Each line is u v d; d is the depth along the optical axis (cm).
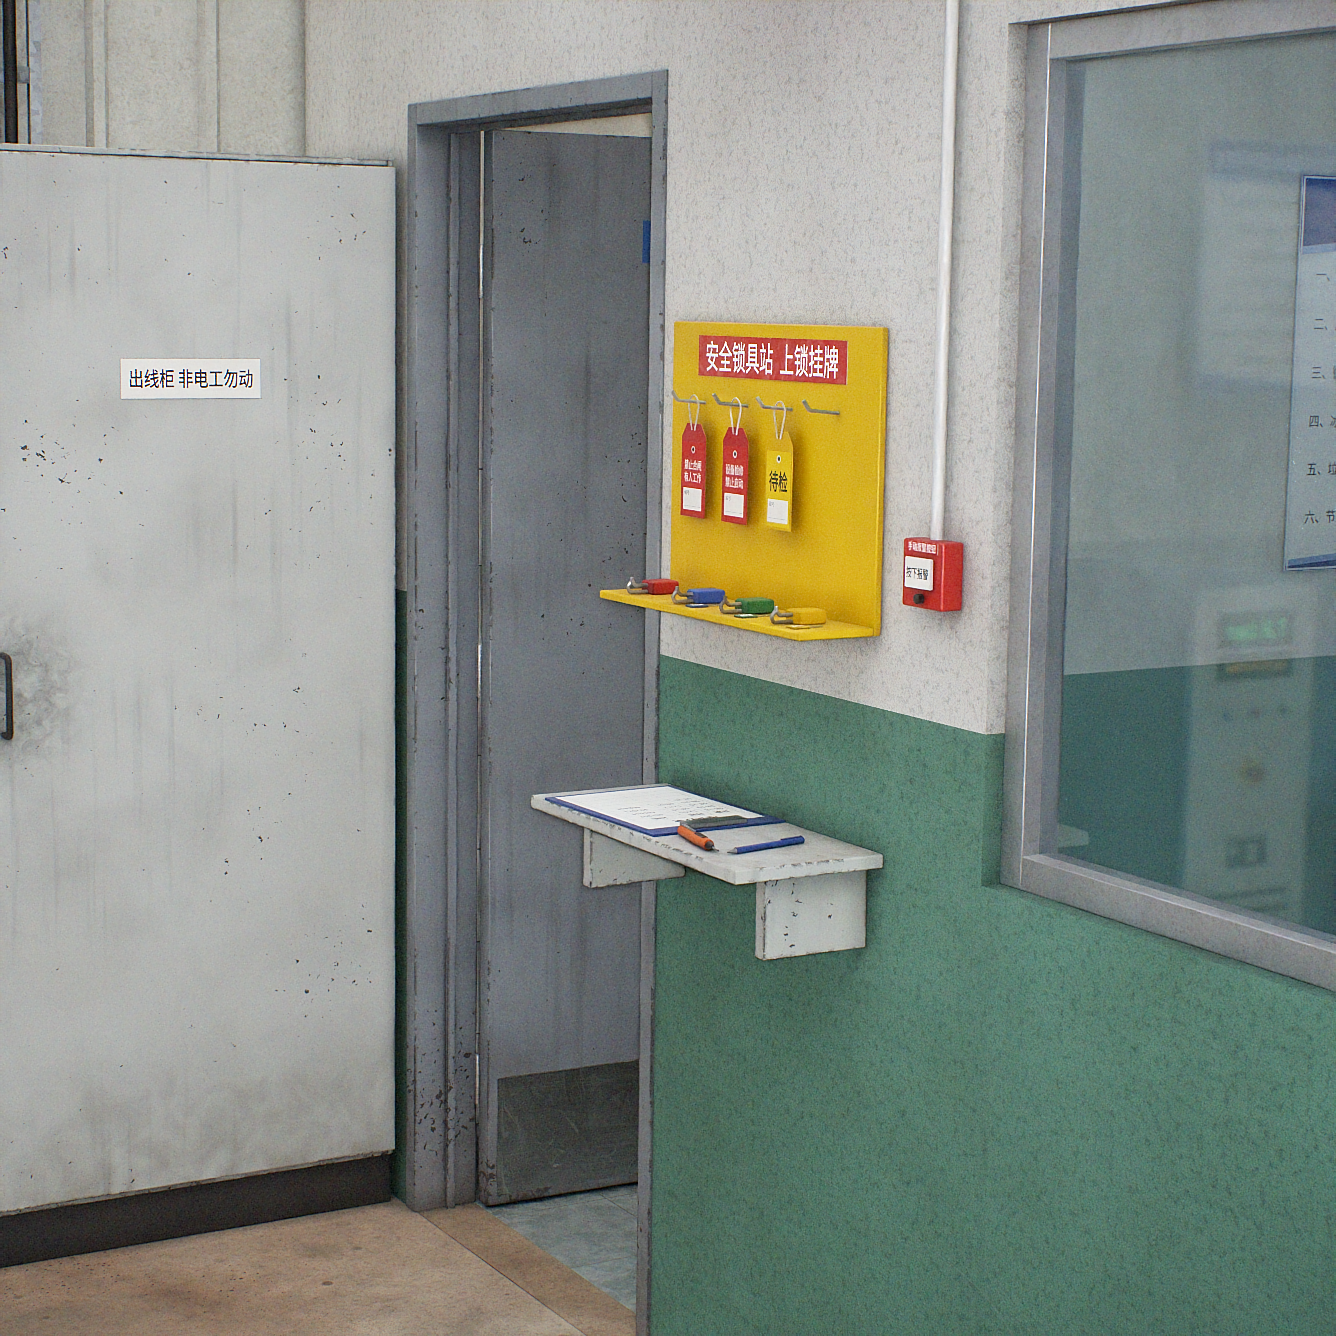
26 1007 469.2
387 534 492.8
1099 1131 325.4
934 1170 356.7
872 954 366.8
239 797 484.5
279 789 488.3
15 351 453.4
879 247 355.7
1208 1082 307.4
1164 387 316.0
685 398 399.9
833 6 362.0
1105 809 330.0
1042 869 337.3
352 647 492.1
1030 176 331.5
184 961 483.1
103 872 473.2
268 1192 500.6
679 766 410.6
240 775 484.1
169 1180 487.1
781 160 375.6
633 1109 522.5
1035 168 330.5
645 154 497.0
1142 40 311.7
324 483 485.1
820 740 375.2
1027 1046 337.1
